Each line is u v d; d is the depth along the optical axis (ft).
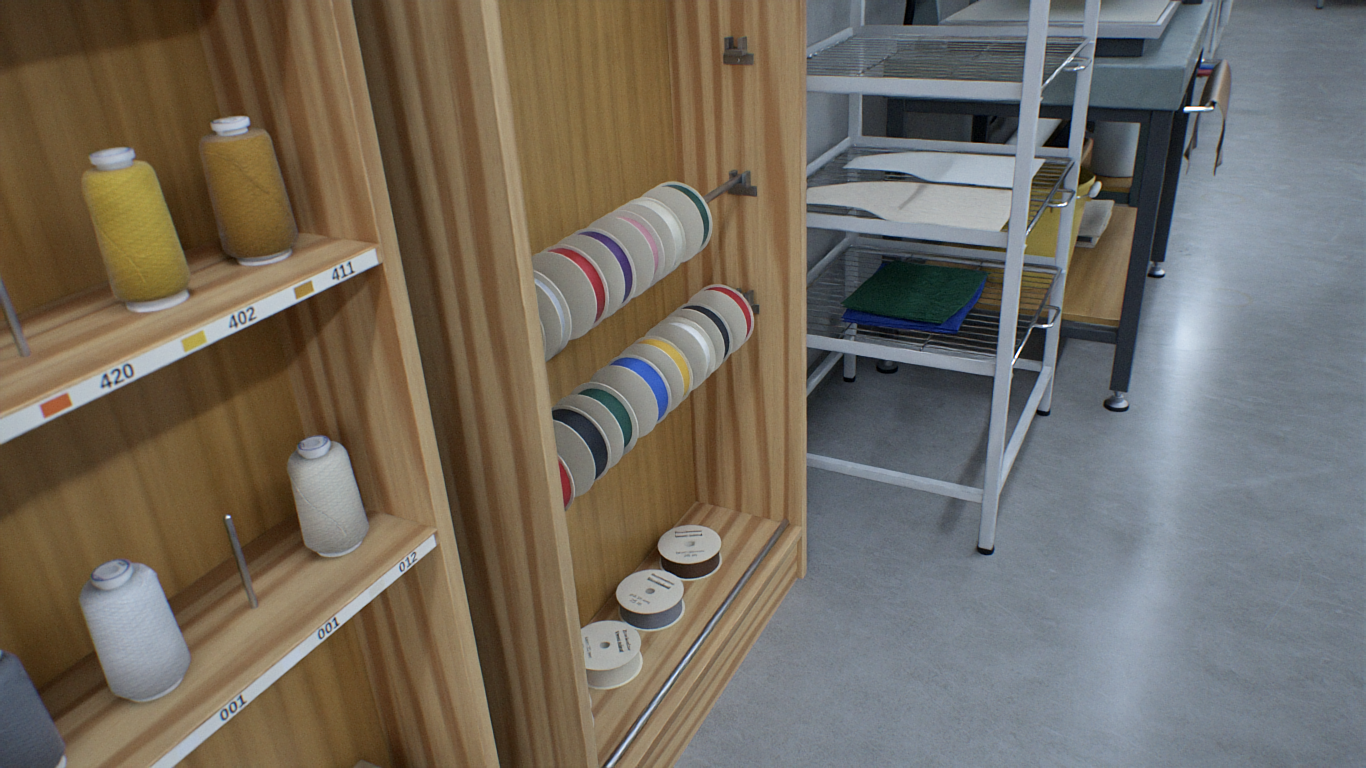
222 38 2.808
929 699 5.249
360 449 3.328
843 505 6.873
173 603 3.039
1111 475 7.011
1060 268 7.184
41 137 2.509
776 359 5.580
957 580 6.095
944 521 6.641
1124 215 9.757
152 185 2.408
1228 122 15.456
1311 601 5.748
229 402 3.141
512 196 2.996
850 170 7.676
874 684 5.367
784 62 4.825
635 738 4.611
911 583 6.095
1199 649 5.459
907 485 6.363
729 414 5.901
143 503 2.934
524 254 3.097
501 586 3.814
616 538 5.469
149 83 2.735
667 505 5.968
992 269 8.369
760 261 5.359
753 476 6.018
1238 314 9.245
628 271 4.001
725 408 5.896
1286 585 5.882
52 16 2.484
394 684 3.871
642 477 5.620
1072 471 7.084
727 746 5.046
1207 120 15.639
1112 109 6.920
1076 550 6.287
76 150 2.591
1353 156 13.477
